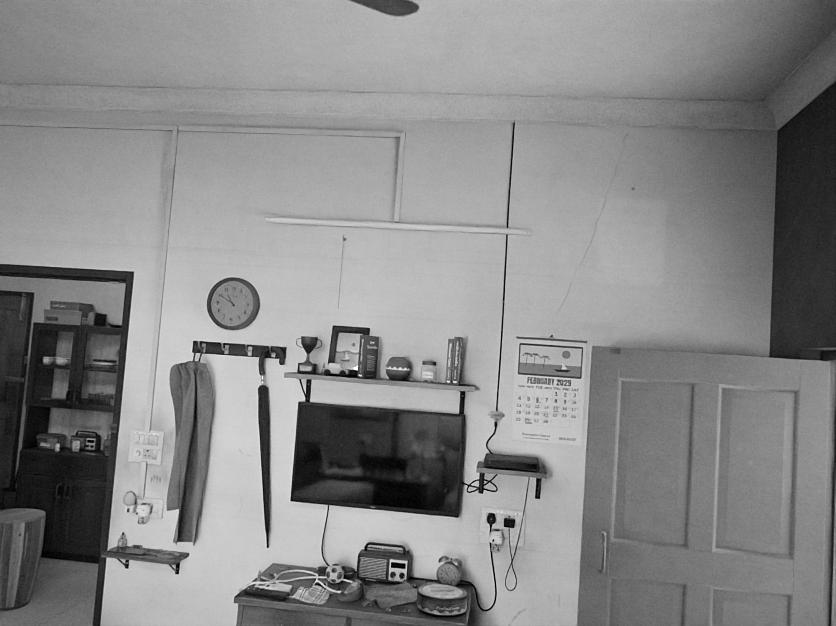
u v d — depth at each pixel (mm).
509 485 2996
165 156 3293
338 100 3171
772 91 2797
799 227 2683
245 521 3121
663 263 2987
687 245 2981
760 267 2939
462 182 3116
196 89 3204
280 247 3194
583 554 2577
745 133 2986
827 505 2529
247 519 3120
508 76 2830
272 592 2658
